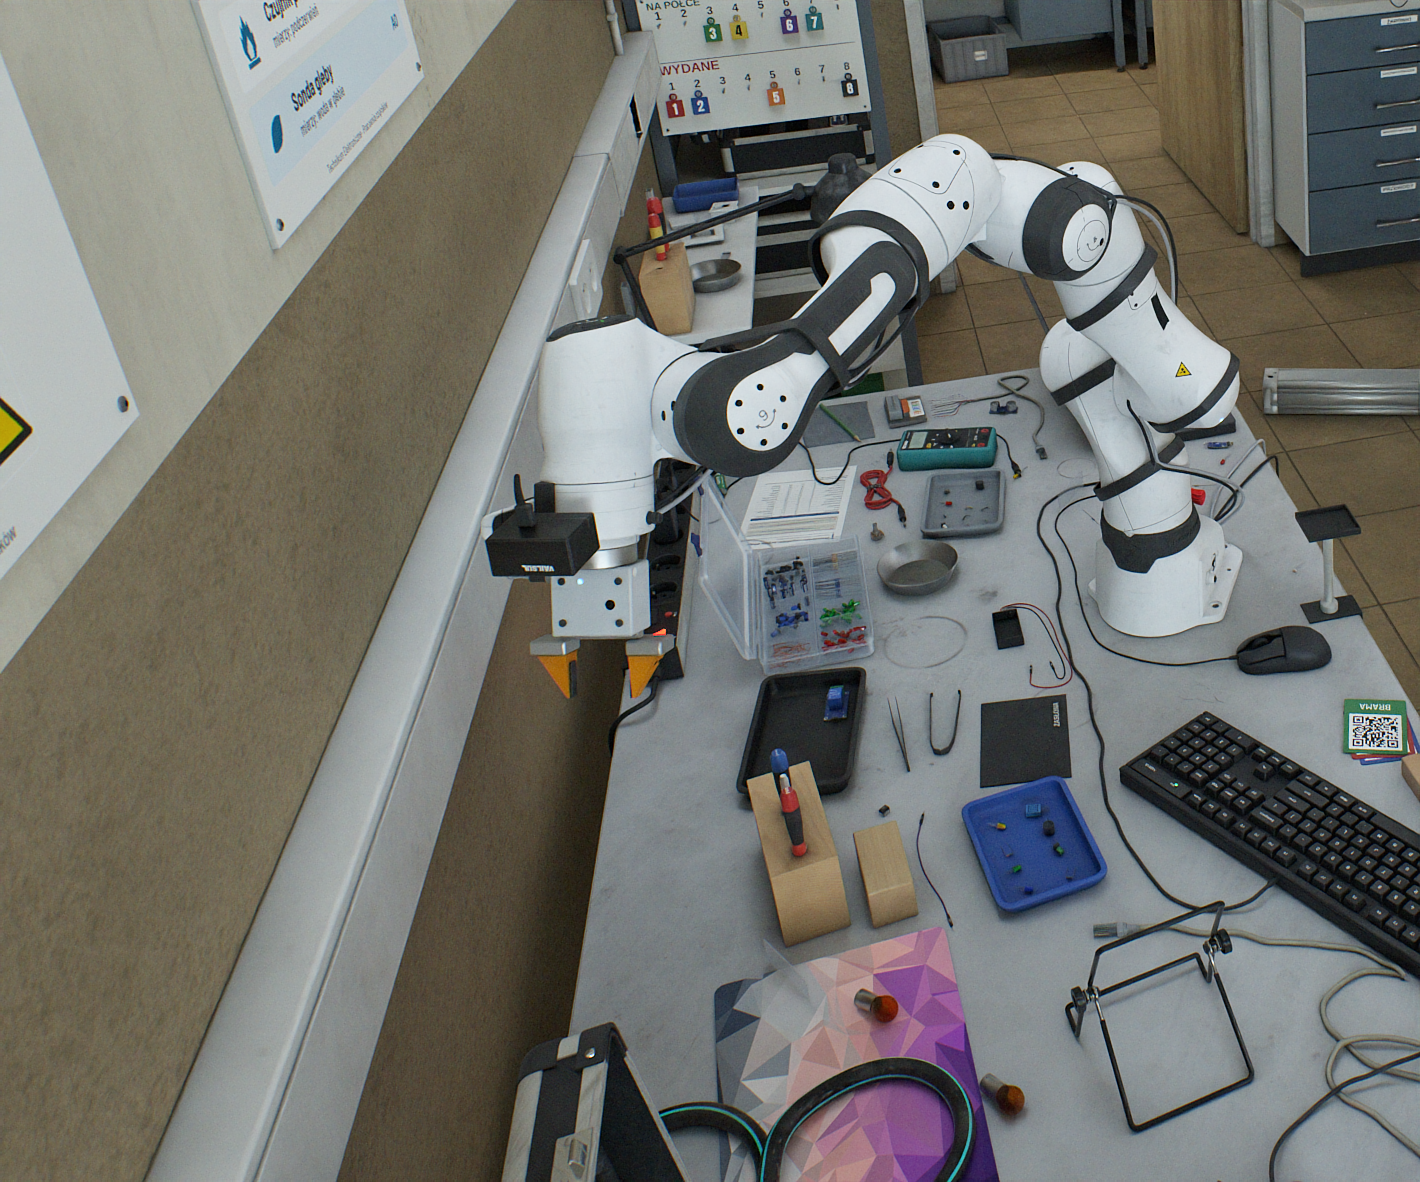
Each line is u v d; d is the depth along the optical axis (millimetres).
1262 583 1953
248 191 1096
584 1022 1389
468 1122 1262
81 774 778
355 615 1180
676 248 2594
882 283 1308
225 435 1001
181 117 1005
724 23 3141
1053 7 6757
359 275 1303
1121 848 1546
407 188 1475
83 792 778
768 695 1788
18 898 712
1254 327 4366
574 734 1812
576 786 1785
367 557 1223
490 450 1476
